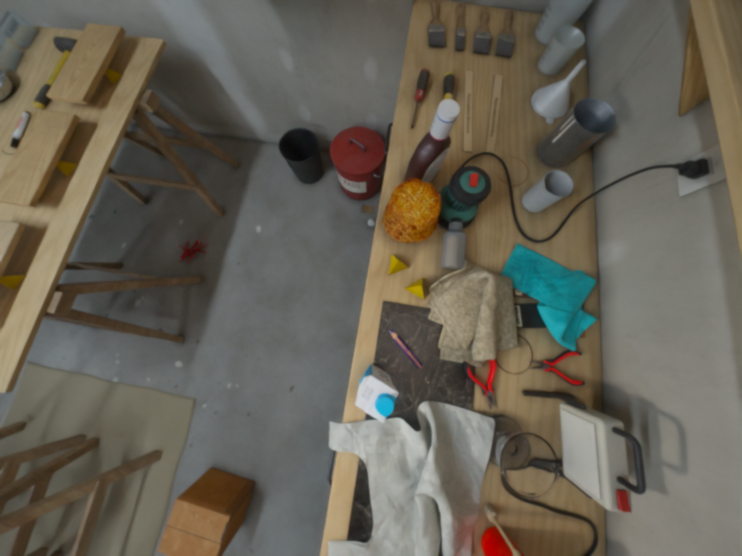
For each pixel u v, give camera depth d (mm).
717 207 405
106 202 1620
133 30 1090
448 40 779
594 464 405
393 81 1145
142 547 1205
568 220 645
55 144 793
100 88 927
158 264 1529
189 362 1404
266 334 1442
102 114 901
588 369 563
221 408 1352
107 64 887
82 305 1470
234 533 1152
